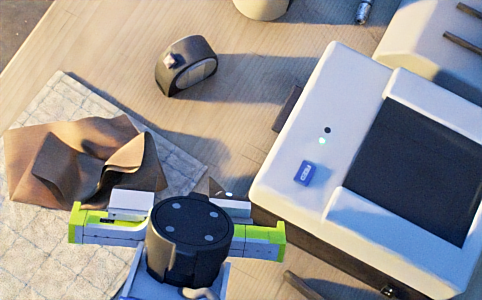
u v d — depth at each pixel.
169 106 0.961
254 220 0.902
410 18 0.978
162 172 0.921
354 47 1.019
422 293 0.844
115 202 0.679
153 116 0.954
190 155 0.937
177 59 0.911
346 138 0.833
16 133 0.917
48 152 0.872
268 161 0.816
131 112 0.953
